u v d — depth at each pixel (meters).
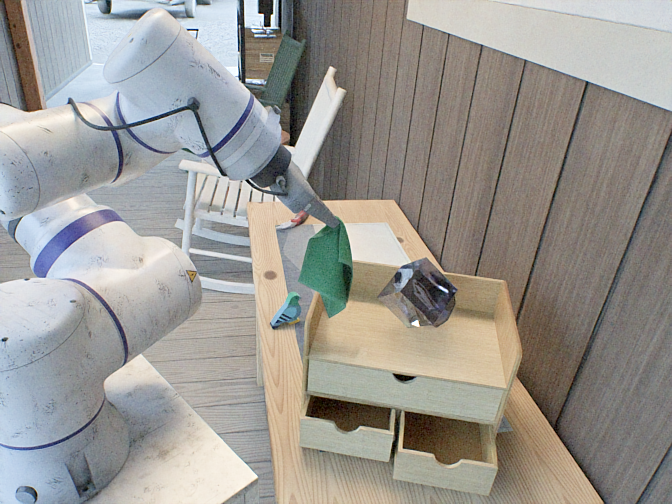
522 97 1.020
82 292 0.699
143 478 0.766
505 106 1.085
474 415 0.834
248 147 0.599
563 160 0.904
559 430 0.941
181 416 0.875
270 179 0.649
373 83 2.064
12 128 0.504
